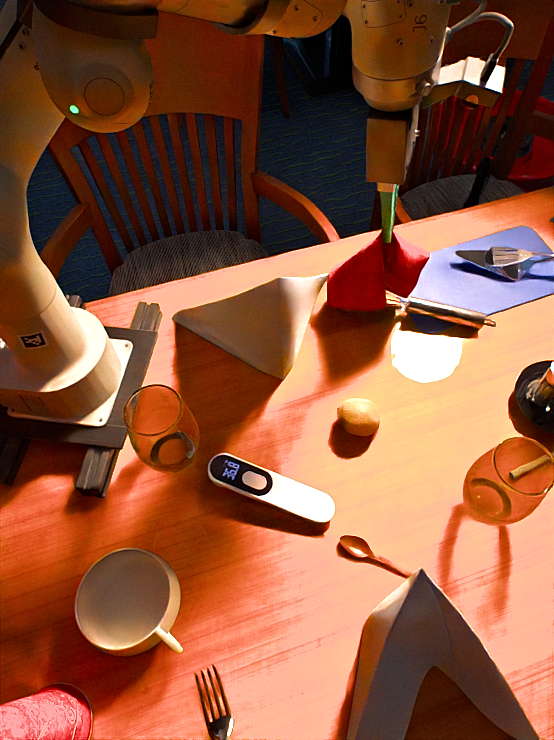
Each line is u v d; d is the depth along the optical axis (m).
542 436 0.683
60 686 0.532
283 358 0.686
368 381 0.727
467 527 0.622
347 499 0.640
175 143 1.105
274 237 1.914
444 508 0.634
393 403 0.709
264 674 0.543
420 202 1.297
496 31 1.133
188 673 0.544
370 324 0.778
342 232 1.926
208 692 0.532
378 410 0.673
